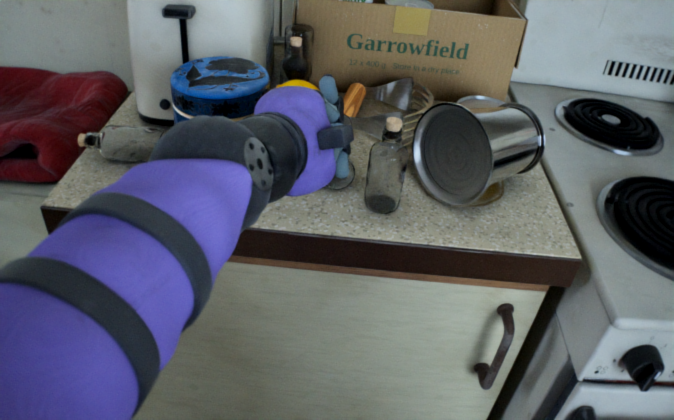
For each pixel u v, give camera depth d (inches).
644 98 36.00
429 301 24.42
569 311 23.31
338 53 29.88
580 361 21.66
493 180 21.96
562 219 22.99
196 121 12.12
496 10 33.42
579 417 22.18
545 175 27.86
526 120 23.21
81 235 8.07
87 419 6.43
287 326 26.08
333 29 29.06
